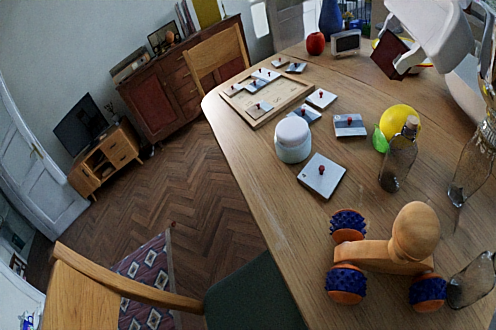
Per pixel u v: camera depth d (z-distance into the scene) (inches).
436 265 4.95
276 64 23.22
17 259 52.42
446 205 6.08
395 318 4.76
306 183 9.97
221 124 18.10
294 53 25.15
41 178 53.06
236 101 19.93
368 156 9.98
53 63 46.34
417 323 4.14
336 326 5.61
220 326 15.75
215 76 73.84
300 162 11.56
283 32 71.70
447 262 4.68
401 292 5.23
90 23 49.55
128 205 63.42
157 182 66.31
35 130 51.40
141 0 56.59
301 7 68.67
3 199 58.34
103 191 78.58
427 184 7.29
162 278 39.59
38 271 55.76
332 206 8.92
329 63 19.65
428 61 12.32
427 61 12.53
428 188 7.14
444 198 6.33
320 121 13.48
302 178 10.26
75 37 48.21
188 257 41.80
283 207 9.90
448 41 3.68
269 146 13.55
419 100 11.18
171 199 57.39
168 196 59.56
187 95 72.24
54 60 46.11
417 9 5.40
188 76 68.47
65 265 6.58
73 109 55.37
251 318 15.43
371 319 5.21
